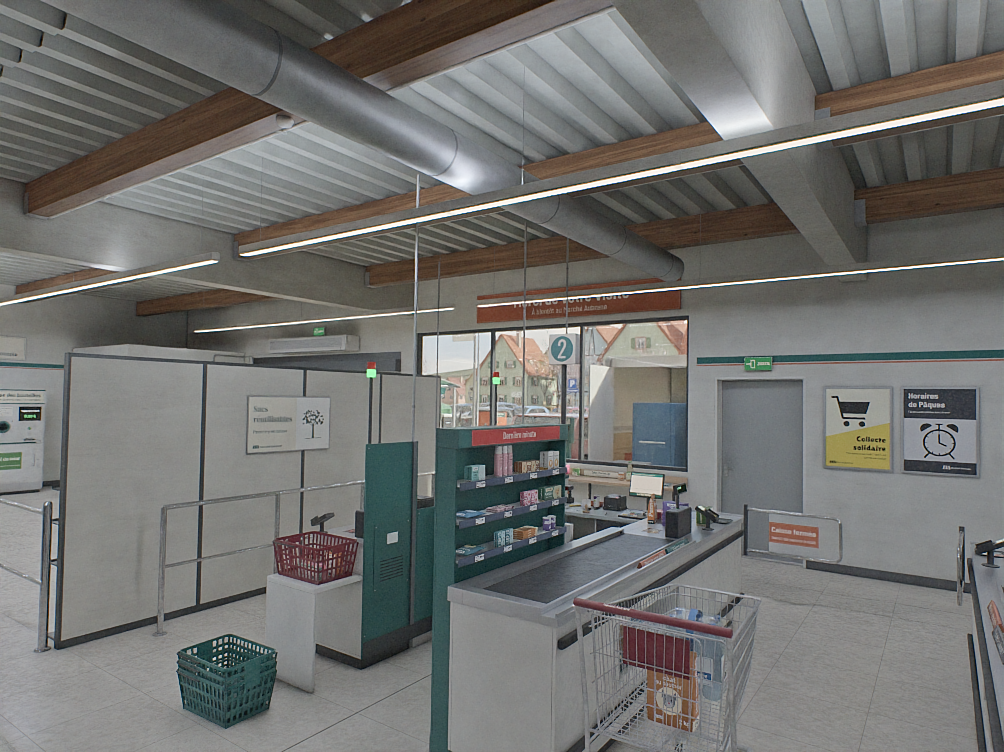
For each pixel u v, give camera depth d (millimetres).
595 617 3053
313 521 4493
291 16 3472
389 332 10786
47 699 3723
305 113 2993
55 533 8124
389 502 4368
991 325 6113
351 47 3401
